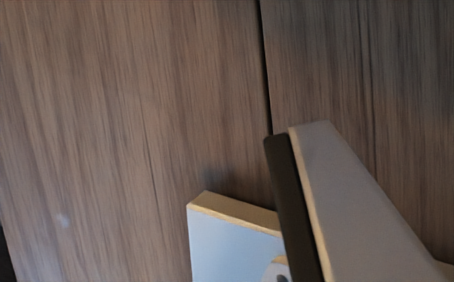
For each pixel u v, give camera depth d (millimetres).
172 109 381
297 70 338
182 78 371
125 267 443
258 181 372
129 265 441
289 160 66
